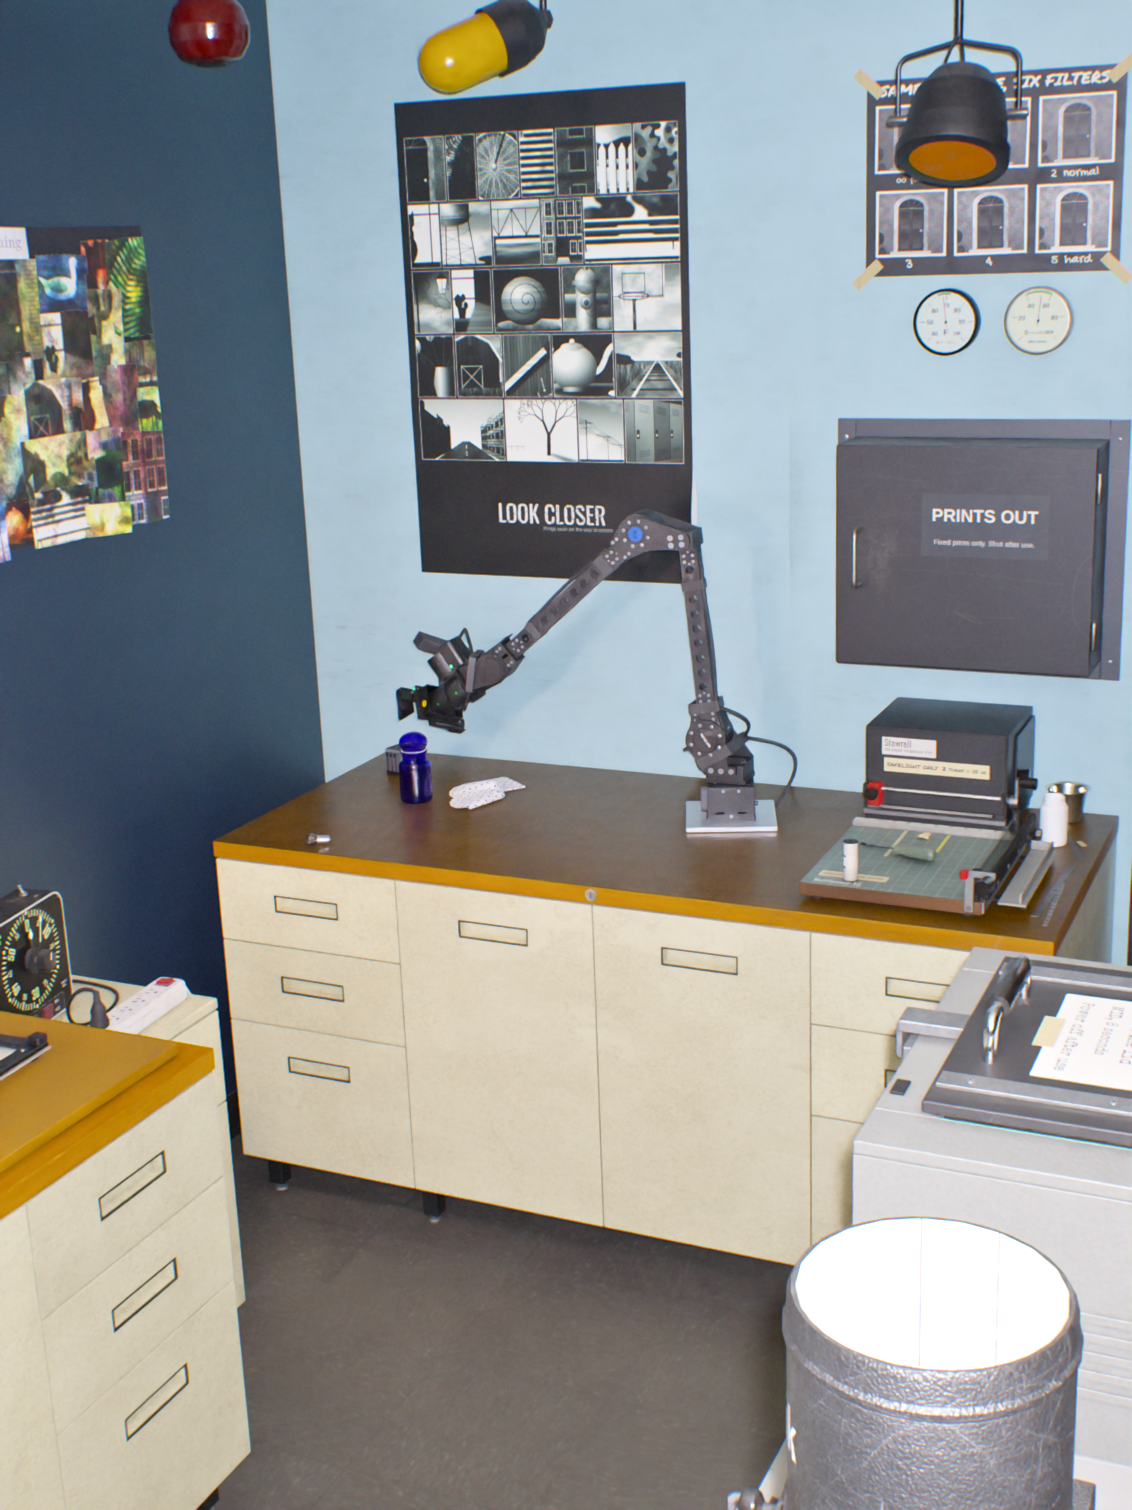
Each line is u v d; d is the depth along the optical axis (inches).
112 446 129.04
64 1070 93.93
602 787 141.53
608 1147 124.88
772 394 133.22
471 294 140.99
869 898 114.16
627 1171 124.74
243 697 146.40
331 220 144.41
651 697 143.63
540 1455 109.30
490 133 136.90
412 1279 128.42
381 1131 132.77
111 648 130.88
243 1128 138.26
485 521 145.59
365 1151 133.89
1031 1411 28.96
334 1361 119.29
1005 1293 32.54
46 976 114.46
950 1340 33.43
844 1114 116.68
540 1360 118.58
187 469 137.36
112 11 125.63
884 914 113.15
